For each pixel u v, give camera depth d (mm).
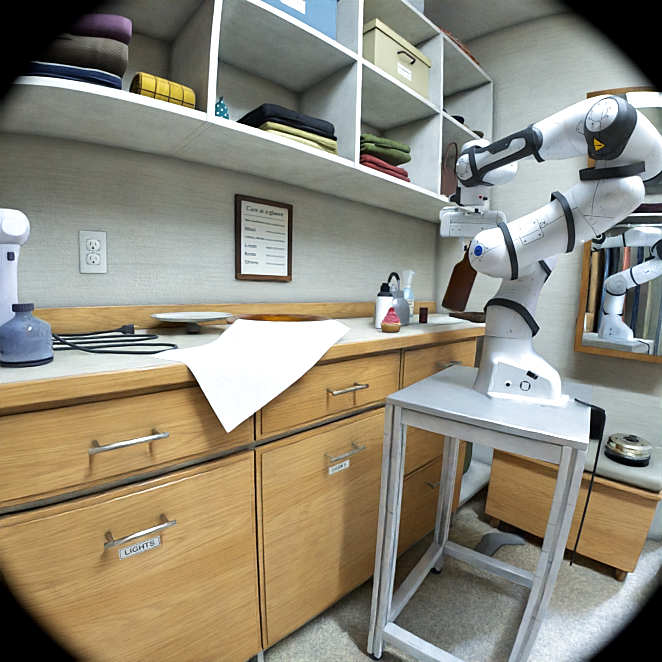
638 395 1393
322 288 1516
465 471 1788
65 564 513
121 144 911
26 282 832
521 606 1082
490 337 836
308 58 1073
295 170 1168
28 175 795
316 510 899
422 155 1496
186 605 675
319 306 1478
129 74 911
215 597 722
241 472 732
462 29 1681
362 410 999
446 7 1524
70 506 519
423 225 1953
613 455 1193
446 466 1193
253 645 812
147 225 1021
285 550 844
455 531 1500
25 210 805
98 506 546
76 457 518
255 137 896
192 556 675
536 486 1347
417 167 1521
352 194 1462
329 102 1187
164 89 742
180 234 1091
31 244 827
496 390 818
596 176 594
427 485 1279
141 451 588
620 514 1119
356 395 946
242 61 1086
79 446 520
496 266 753
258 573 805
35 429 475
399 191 1389
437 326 1350
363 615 1073
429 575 1248
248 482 747
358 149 1128
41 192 823
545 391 767
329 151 1067
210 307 1160
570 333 1589
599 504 1174
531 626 647
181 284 1115
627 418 1429
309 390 830
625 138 532
